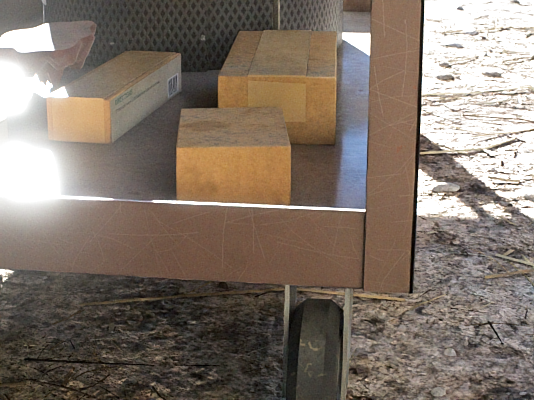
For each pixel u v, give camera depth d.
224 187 0.801
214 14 1.232
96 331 0.931
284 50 1.054
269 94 0.961
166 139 0.989
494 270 1.056
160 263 0.703
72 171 0.902
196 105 1.102
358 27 1.505
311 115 0.965
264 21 1.254
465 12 2.438
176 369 0.868
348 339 0.744
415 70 0.641
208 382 0.849
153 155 0.943
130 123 1.017
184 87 1.174
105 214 0.697
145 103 1.052
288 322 0.738
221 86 0.961
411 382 0.848
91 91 0.988
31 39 1.156
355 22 1.541
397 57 0.640
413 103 0.647
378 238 0.676
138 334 0.926
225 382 0.849
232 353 0.895
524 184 1.301
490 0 2.610
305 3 1.281
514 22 2.332
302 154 0.946
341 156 0.941
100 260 0.707
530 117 1.590
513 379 0.850
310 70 0.977
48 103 0.976
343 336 0.735
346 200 0.836
